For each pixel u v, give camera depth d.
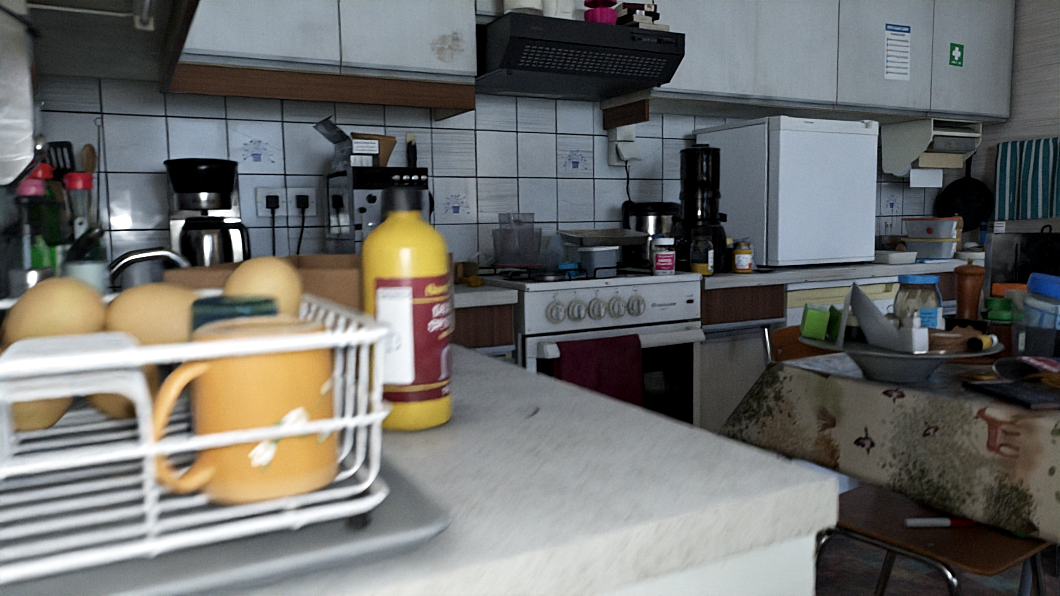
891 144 3.383
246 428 0.423
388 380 0.663
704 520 0.480
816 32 2.840
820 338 1.378
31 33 0.950
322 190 2.359
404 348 0.659
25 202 0.934
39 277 0.876
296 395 0.433
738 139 2.693
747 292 2.436
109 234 2.101
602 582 0.447
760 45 2.719
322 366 0.448
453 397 0.799
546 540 0.439
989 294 1.804
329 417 0.455
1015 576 2.267
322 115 2.340
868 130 2.716
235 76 1.943
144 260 1.292
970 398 1.180
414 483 0.485
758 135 2.608
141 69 1.949
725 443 0.621
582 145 2.780
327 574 0.401
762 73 2.733
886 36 3.016
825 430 1.380
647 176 2.925
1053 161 3.249
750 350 2.462
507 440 0.639
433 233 0.673
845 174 2.681
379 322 0.447
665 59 2.332
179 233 2.028
